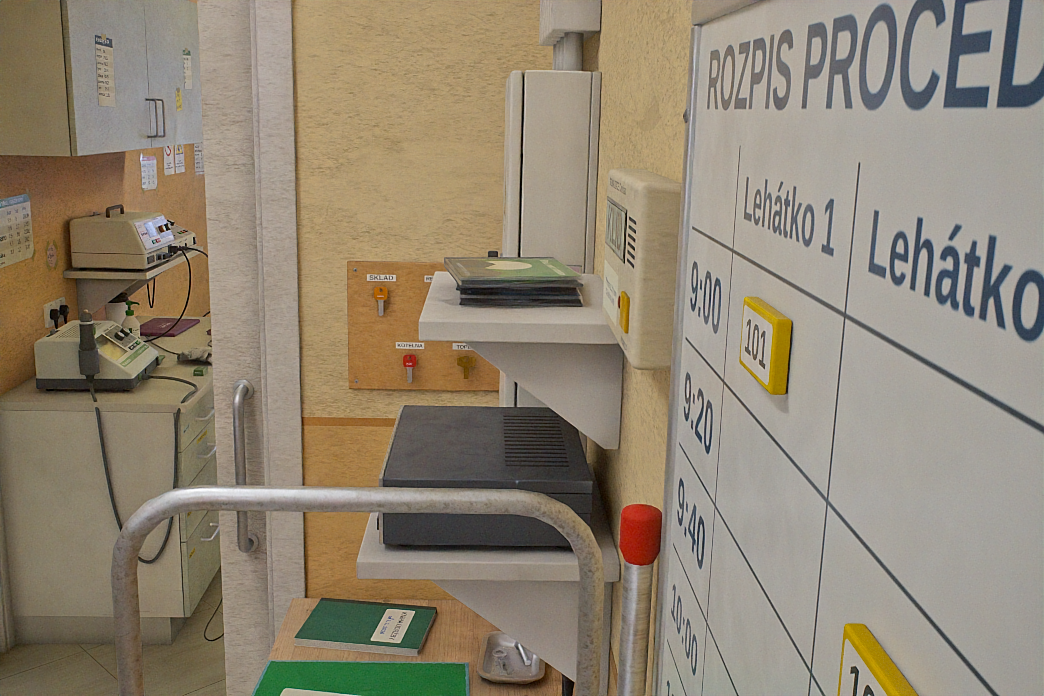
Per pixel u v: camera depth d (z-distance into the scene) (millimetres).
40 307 3566
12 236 3338
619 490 1051
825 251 360
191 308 5400
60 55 2990
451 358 1848
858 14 332
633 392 965
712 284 539
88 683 3173
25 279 3446
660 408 816
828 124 360
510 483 1022
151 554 3335
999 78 240
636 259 713
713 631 523
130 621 911
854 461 329
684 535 602
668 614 649
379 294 1807
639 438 923
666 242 706
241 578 1998
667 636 651
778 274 418
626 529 789
